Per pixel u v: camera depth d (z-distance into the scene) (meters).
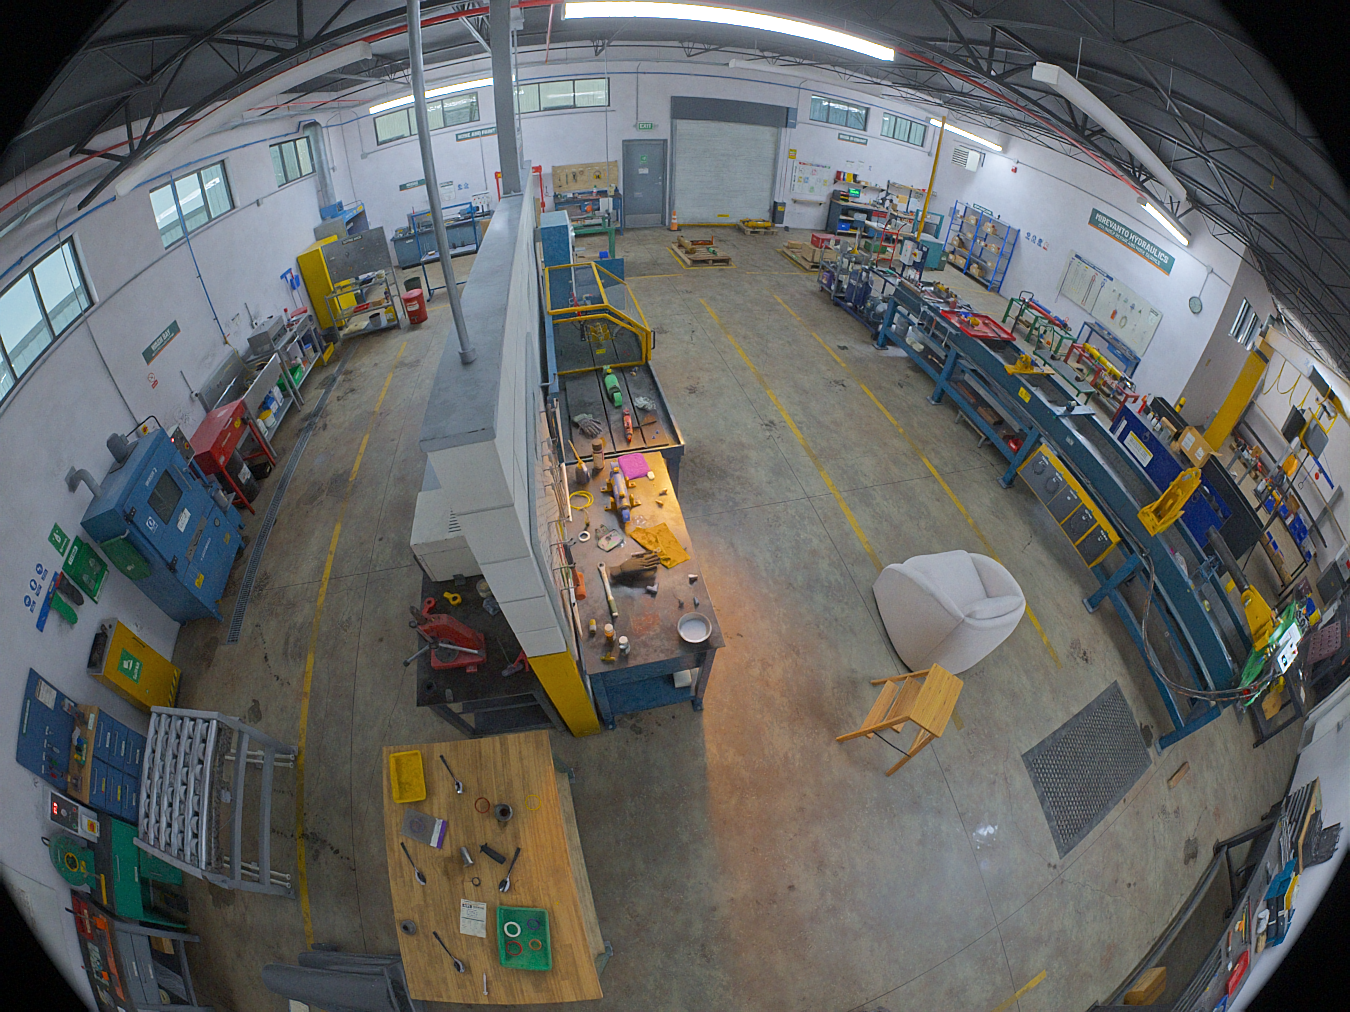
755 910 1.872
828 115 7.783
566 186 8.172
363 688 2.598
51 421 1.106
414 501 3.712
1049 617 3.016
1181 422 3.436
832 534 3.575
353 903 1.656
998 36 1.913
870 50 2.006
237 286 3.660
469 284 1.385
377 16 1.240
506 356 1.214
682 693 2.537
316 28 1.660
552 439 1.824
